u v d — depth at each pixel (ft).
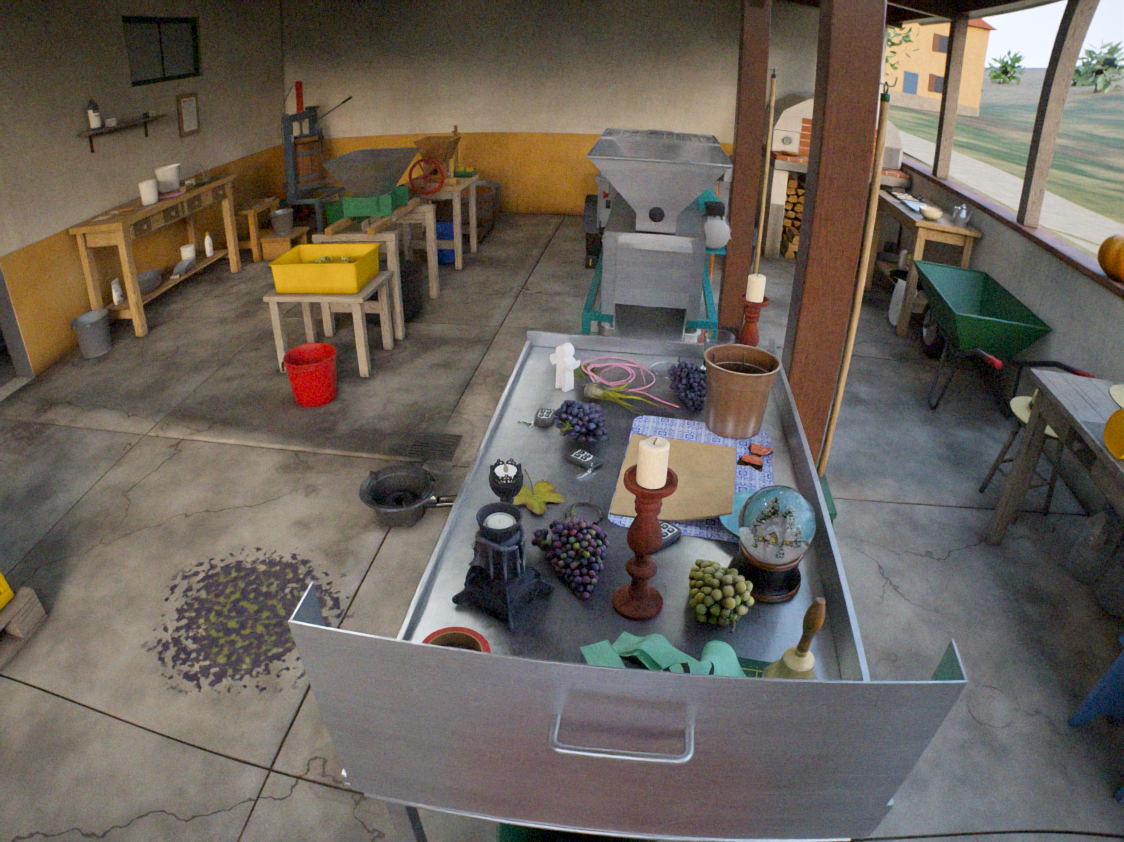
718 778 2.049
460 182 16.562
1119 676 5.085
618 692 1.866
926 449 10.163
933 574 7.669
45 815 4.588
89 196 13.158
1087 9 8.920
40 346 12.366
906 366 12.861
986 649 6.549
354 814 5.092
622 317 8.656
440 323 14.139
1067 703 5.755
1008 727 5.613
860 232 5.284
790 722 1.858
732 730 1.903
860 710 1.802
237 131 18.982
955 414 11.197
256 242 18.182
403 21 19.615
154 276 14.466
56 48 11.280
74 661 6.108
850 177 5.060
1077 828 4.611
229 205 16.699
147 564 7.585
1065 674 6.090
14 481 8.935
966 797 5.016
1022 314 10.697
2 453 9.636
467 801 2.331
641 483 2.946
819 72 4.889
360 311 11.321
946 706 1.764
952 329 10.703
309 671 2.037
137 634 6.585
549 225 21.266
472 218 18.038
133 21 13.279
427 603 3.356
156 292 14.602
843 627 3.013
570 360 5.176
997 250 11.991
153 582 7.323
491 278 16.632
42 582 7.088
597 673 1.834
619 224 8.596
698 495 4.083
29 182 11.269
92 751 5.200
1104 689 5.189
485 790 2.264
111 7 12.430
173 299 16.041
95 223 12.669
